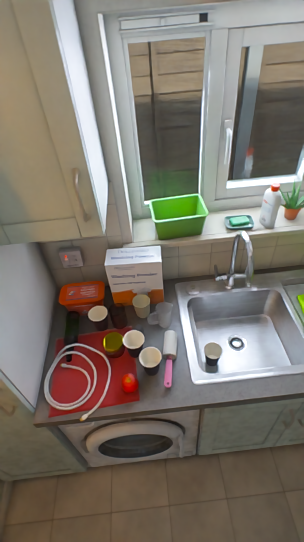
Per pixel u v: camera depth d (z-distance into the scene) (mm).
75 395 1074
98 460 1602
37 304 1170
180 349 1180
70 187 747
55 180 737
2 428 1116
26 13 517
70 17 679
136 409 1027
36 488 1650
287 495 1561
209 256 1377
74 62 670
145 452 1490
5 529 1533
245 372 1094
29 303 1096
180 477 1646
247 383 1067
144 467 1690
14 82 590
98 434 1254
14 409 968
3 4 511
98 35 797
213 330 1433
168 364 1103
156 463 1700
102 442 1270
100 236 1244
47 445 1269
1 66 570
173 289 1407
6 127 644
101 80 869
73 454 1416
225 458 1696
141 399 1050
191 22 921
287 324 1304
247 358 1320
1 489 1578
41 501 1607
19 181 730
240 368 1289
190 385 1075
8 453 1313
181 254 1353
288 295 1341
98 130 963
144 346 1200
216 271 1322
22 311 1032
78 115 654
